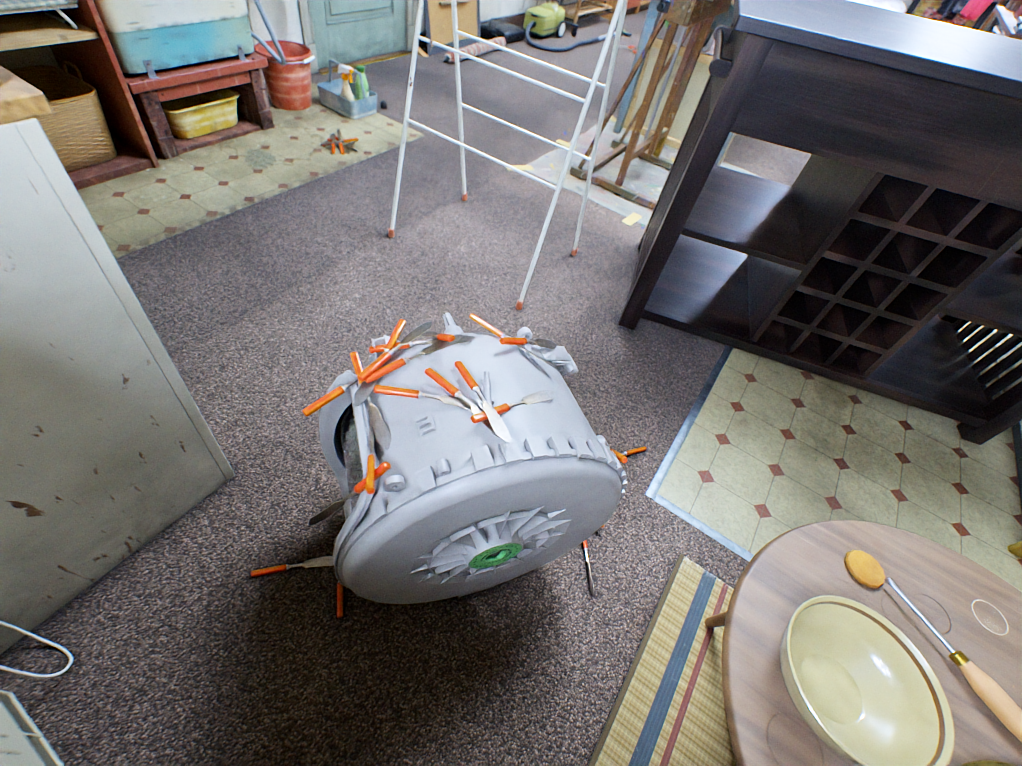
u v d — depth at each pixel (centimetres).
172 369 86.0
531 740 89.4
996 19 359.4
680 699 96.7
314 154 223.3
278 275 165.1
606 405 146.3
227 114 220.2
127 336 76.0
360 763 84.0
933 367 163.9
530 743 89.1
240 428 124.2
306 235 182.1
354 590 79.9
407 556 75.0
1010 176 107.2
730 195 161.1
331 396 75.7
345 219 192.6
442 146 247.4
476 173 233.1
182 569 100.5
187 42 189.5
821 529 75.4
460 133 188.0
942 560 74.7
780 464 140.2
